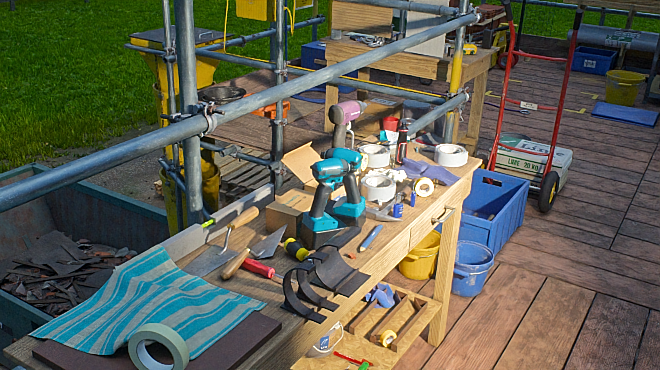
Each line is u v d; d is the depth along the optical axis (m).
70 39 18.105
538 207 3.828
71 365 1.259
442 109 3.290
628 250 3.398
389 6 3.650
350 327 2.322
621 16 24.880
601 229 3.603
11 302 5.134
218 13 22.478
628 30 6.596
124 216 6.894
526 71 6.747
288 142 4.371
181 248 1.655
